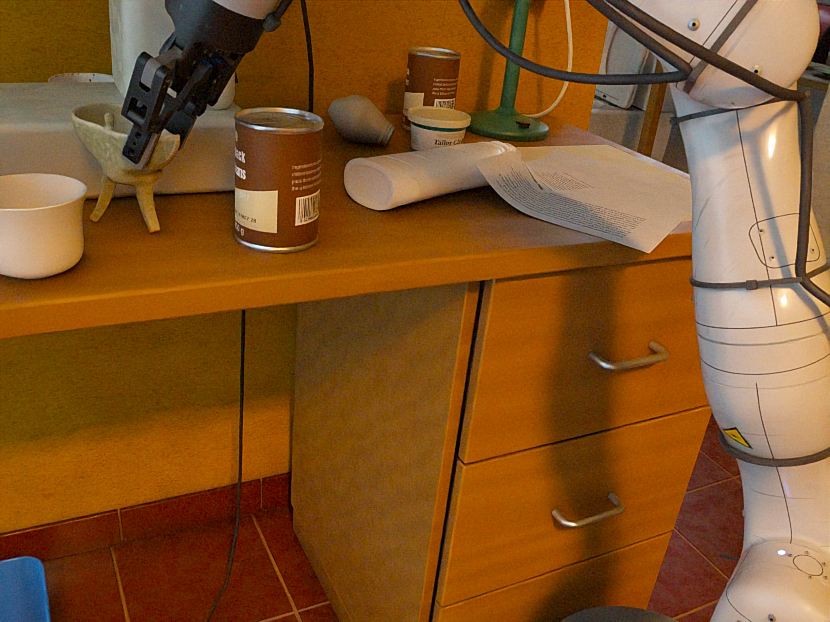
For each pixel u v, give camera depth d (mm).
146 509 1357
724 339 513
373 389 1012
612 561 1082
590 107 1414
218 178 782
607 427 939
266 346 1330
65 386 1198
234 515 1452
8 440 1194
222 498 1422
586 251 770
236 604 1274
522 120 1138
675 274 870
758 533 608
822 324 495
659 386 949
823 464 544
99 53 1013
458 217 797
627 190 944
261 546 1397
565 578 1047
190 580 1309
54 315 559
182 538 1394
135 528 1364
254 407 1375
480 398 818
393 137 1062
